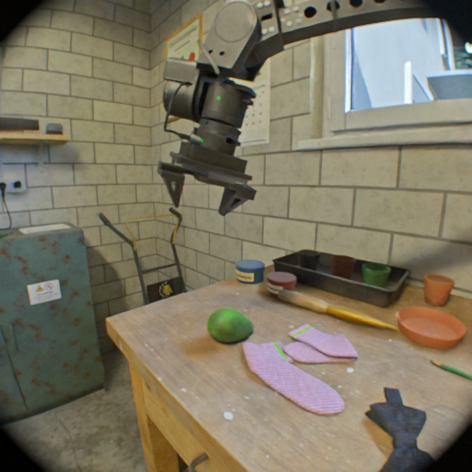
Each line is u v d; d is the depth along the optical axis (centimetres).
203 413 30.8
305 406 31.3
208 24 118.3
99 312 165.6
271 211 106.3
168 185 34.5
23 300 104.5
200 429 29.4
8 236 103.9
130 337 46.7
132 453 102.2
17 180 121.4
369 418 29.2
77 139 142.1
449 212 62.7
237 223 122.0
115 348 176.3
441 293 55.9
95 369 131.0
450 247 63.4
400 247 73.0
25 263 103.6
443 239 64.5
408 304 59.2
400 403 30.0
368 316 49.8
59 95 131.3
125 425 116.6
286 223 101.6
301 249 90.6
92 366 129.7
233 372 38.3
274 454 25.3
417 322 50.0
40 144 125.3
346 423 28.8
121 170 162.6
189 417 31.0
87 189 150.4
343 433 27.4
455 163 60.0
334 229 87.6
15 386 104.0
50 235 109.3
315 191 90.8
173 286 126.2
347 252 85.2
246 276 71.7
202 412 31.0
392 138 67.9
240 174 35.1
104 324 168.9
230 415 30.6
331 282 65.5
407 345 43.5
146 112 167.4
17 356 104.3
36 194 132.1
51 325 113.8
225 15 28.1
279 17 28.6
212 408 31.6
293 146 94.8
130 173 166.9
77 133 141.5
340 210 85.1
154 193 179.0
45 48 120.9
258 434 27.9
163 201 171.1
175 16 136.8
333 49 84.1
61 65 128.6
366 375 36.9
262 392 34.4
